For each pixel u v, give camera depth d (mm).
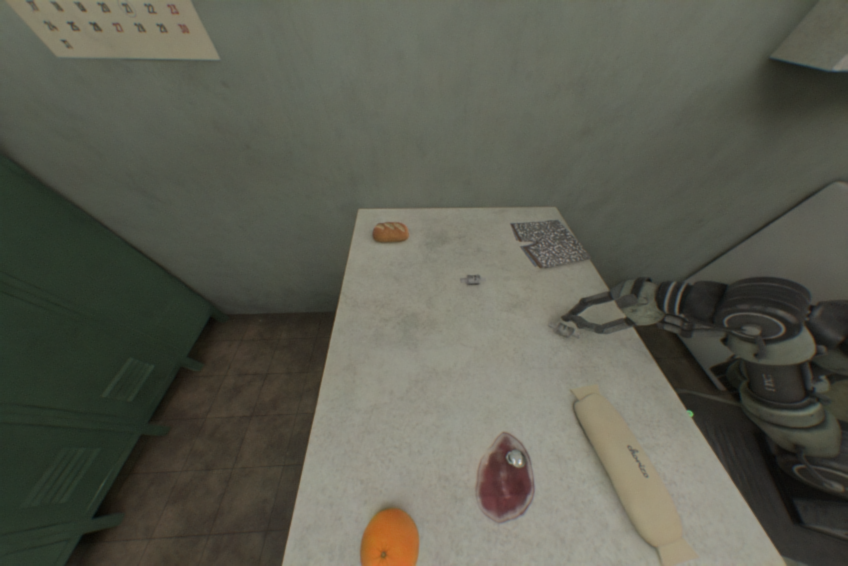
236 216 858
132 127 621
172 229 892
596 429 397
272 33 496
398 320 564
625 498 353
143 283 964
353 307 584
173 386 1163
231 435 1044
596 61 555
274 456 1002
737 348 357
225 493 928
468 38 515
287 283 1193
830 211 834
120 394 877
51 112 587
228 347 1289
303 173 740
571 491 380
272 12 473
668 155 745
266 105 595
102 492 823
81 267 787
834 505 664
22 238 671
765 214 962
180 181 743
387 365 498
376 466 395
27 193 682
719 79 593
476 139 682
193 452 1005
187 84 556
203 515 889
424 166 739
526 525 356
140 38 490
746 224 1003
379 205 847
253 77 551
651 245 1083
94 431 807
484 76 568
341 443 414
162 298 1034
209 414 1092
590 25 507
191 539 851
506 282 641
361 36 505
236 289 1215
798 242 906
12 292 652
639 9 491
